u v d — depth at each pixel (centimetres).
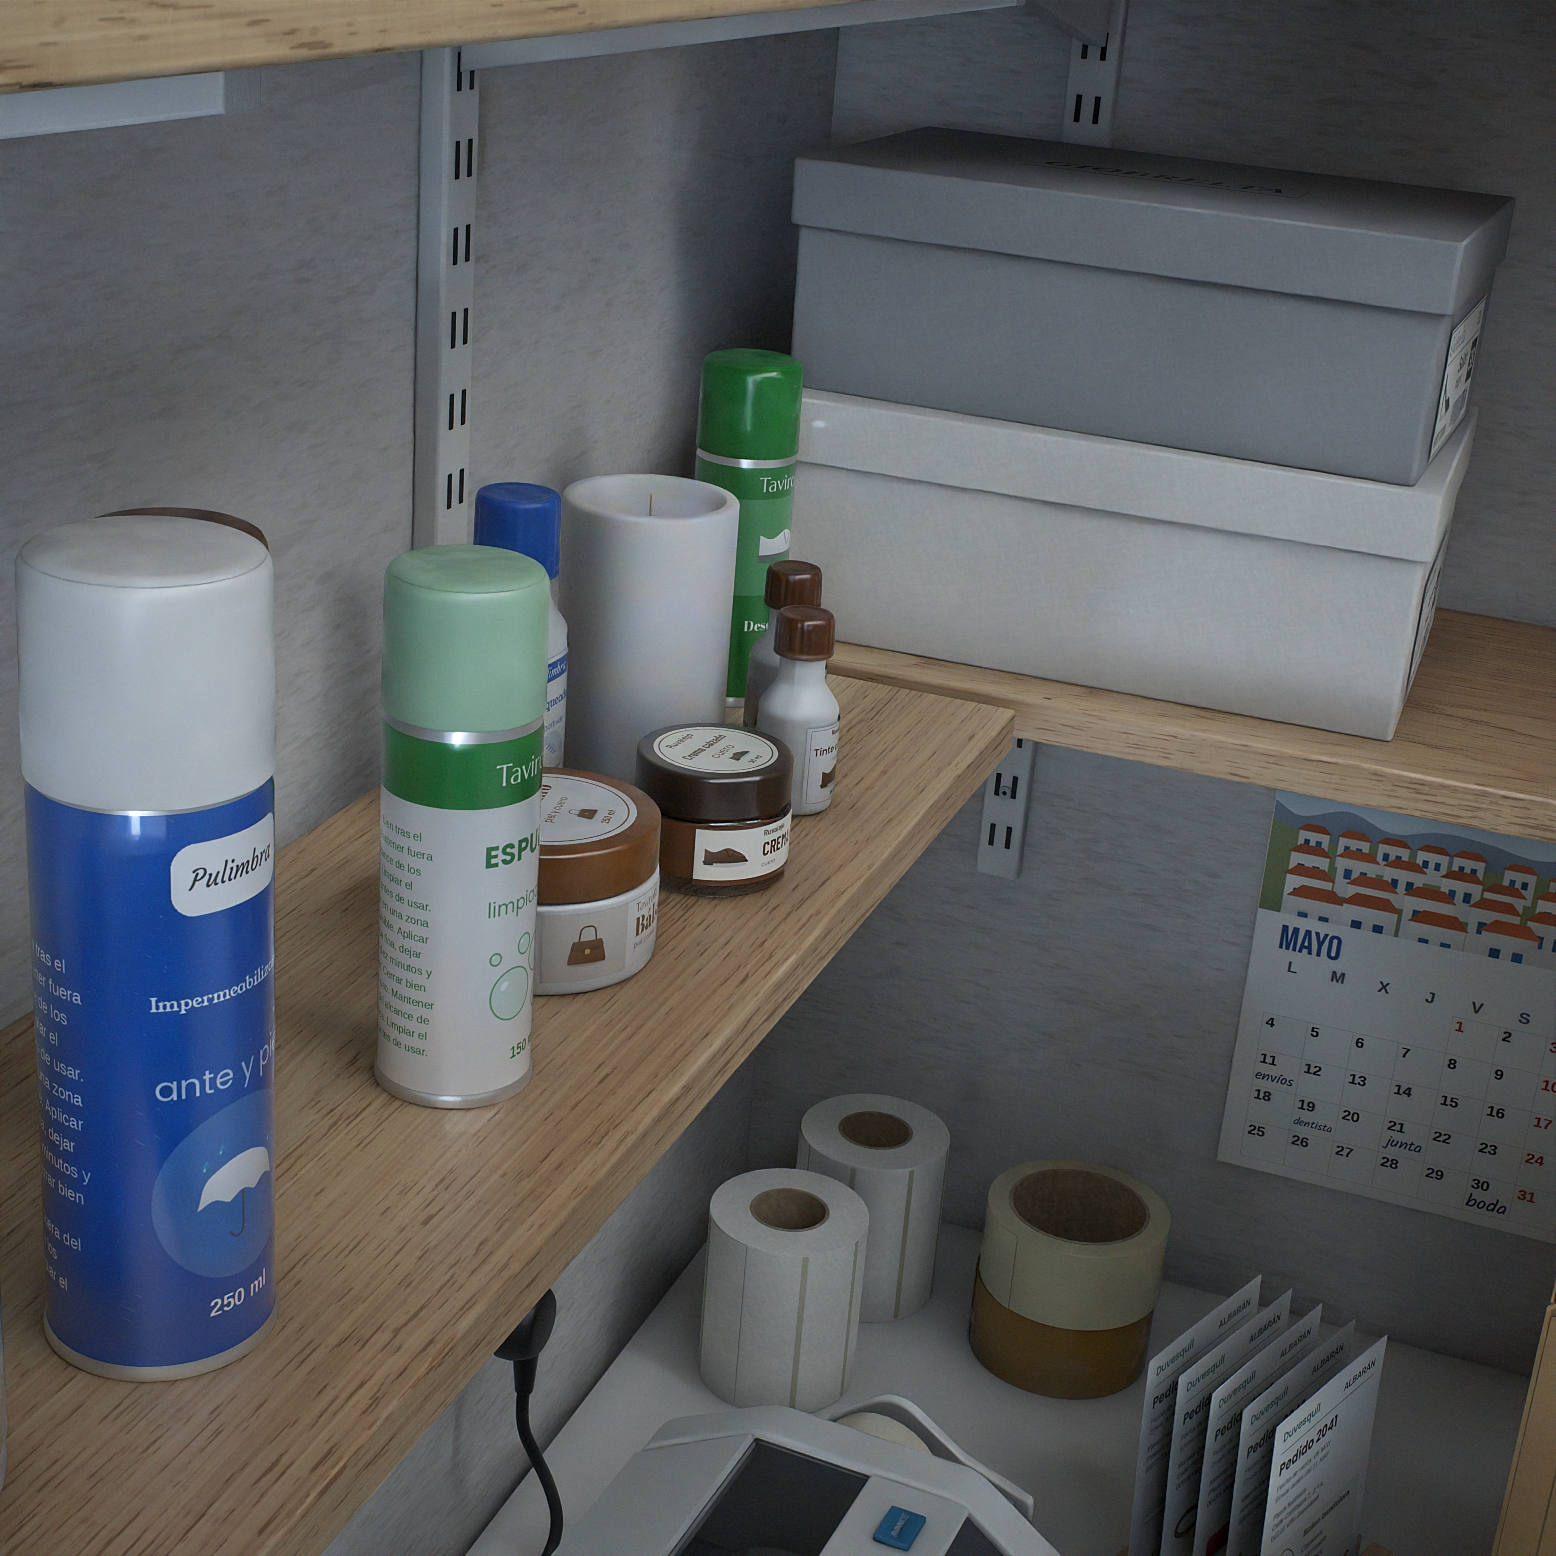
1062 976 143.5
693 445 121.6
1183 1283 147.4
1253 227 101.4
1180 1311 143.3
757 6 50.6
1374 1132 139.1
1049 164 112.5
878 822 93.3
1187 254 102.8
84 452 73.5
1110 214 103.5
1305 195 109.0
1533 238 120.8
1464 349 108.9
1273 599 106.0
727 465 100.4
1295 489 103.7
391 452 91.8
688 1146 143.6
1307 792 104.9
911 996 147.7
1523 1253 138.7
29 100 39.3
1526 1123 135.6
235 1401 56.9
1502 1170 137.1
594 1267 132.0
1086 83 124.9
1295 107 122.8
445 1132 69.1
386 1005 70.1
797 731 91.7
